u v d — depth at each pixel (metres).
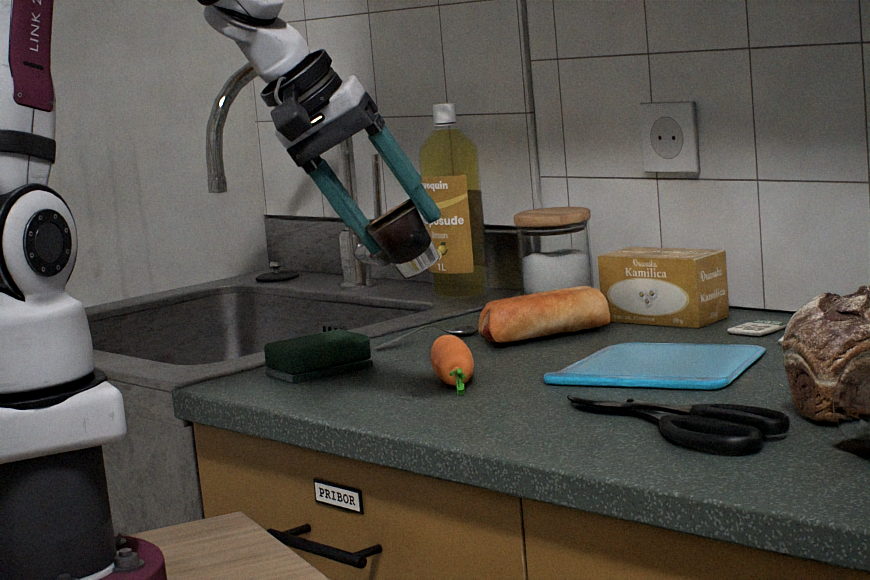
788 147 1.716
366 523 1.461
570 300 1.723
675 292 1.730
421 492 1.391
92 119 2.264
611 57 1.887
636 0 1.841
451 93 2.110
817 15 1.656
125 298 2.321
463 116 2.100
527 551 1.300
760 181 1.753
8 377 1.053
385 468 1.425
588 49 1.912
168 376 1.717
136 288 2.333
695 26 1.783
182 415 1.638
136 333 2.261
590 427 1.344
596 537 1.235
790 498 1.097
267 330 2.323
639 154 1.881
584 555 1.249
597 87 1.912
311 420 1.465
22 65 1.065
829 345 1.249
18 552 1.076
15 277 1.050
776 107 1.719
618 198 1.918
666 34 1.817
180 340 2.313
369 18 2.210
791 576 1.094
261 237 2.485
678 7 1.796
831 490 1.105
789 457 1.197
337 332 1.700
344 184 2.192
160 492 1.791
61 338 1.069
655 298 1.750
